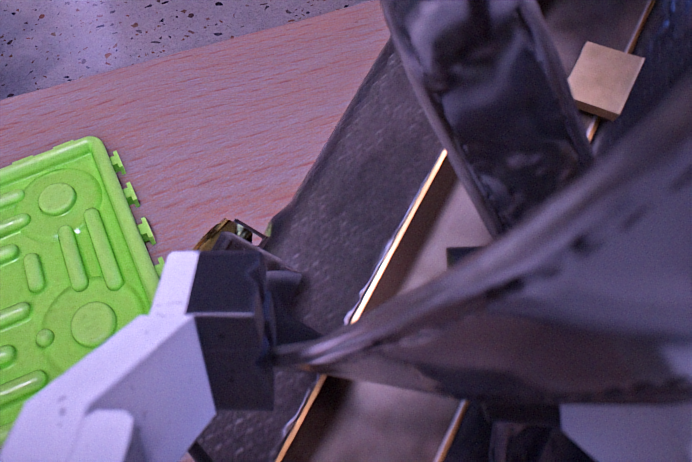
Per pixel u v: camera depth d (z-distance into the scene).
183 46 1.774
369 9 0.569
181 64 0.564
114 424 0.066
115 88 0.558
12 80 1.817
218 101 0.518
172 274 0.093
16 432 0.068
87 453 0.064
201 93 0.530
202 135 0.493
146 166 0.480
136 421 0.075
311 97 0.500
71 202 0.451
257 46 0.562
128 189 0.453
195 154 0.479
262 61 0.545
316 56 0.536
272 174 0.450
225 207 0.436
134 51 1.803
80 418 0.068
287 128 0.480
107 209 0.447
